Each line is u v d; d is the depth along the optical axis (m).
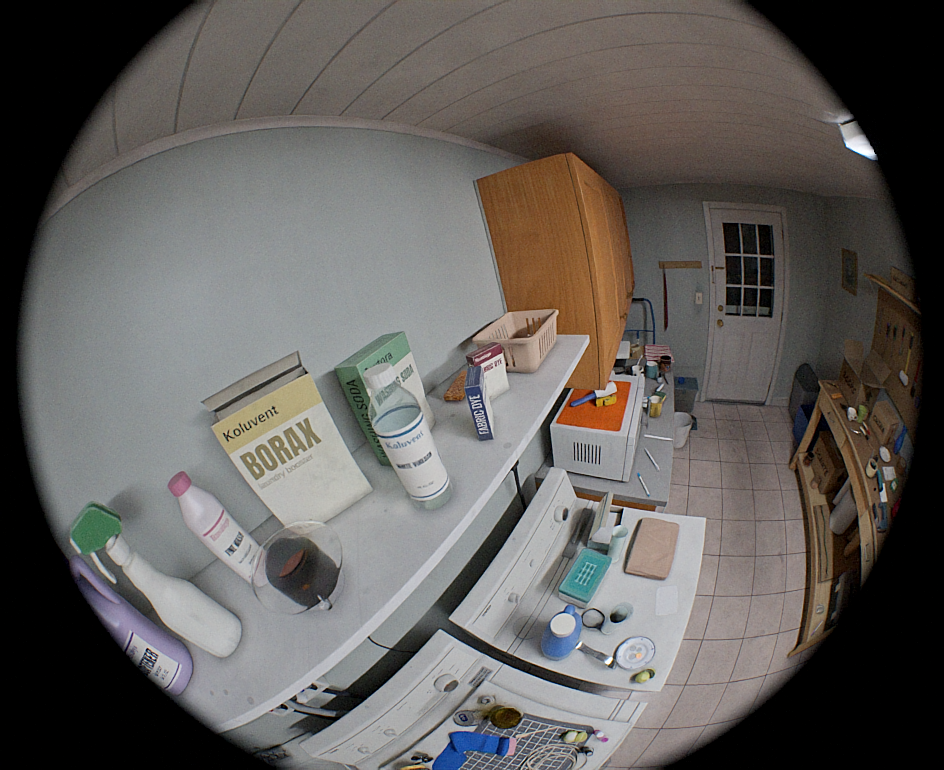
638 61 0.256
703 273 1.938
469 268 0.771
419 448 0.303
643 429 1.263
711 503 1.386
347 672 0.385
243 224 0.309
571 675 0.384
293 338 0.405
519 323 0.803
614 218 1.128
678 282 2.133
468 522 0.323
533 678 0.407
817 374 1.278
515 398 0.548
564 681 0.708
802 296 1.268
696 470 1.716
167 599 0.076
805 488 0.816
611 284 0.914
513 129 0.677
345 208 0.456
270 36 0.097
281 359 0.297
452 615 0.559
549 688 0.361
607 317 0.838
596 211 0.758
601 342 0.777
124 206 0.122
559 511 0.879
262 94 0.205
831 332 1.004
